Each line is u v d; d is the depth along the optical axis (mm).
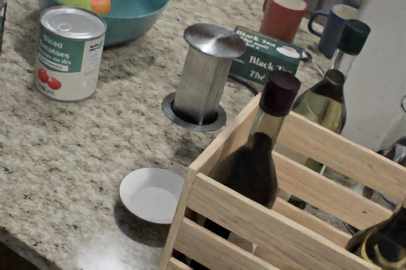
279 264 763
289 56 1169
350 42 764
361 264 590
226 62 997
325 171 1024
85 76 984
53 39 936
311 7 2718
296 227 608
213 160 676
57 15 979
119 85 1075
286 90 588
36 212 803
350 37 761
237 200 624
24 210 800
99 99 1029
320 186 795
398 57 919
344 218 800
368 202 774
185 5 1383
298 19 1293
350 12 1363
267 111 606
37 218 795
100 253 776
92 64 980
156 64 1158
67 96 993
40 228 783
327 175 1017
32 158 880
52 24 954
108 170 899
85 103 1011
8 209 795
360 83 963
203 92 1006
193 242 678
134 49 1181
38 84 997
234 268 668
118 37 1095
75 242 780
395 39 909
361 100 976
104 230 807
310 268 621
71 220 807
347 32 761
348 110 993
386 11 895
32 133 922
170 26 1288
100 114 998
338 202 793
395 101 954
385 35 912
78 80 981
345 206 791
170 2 1376
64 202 828
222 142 679
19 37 1118
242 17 1405
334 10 1352
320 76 1276
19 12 1187
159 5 1186
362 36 758
